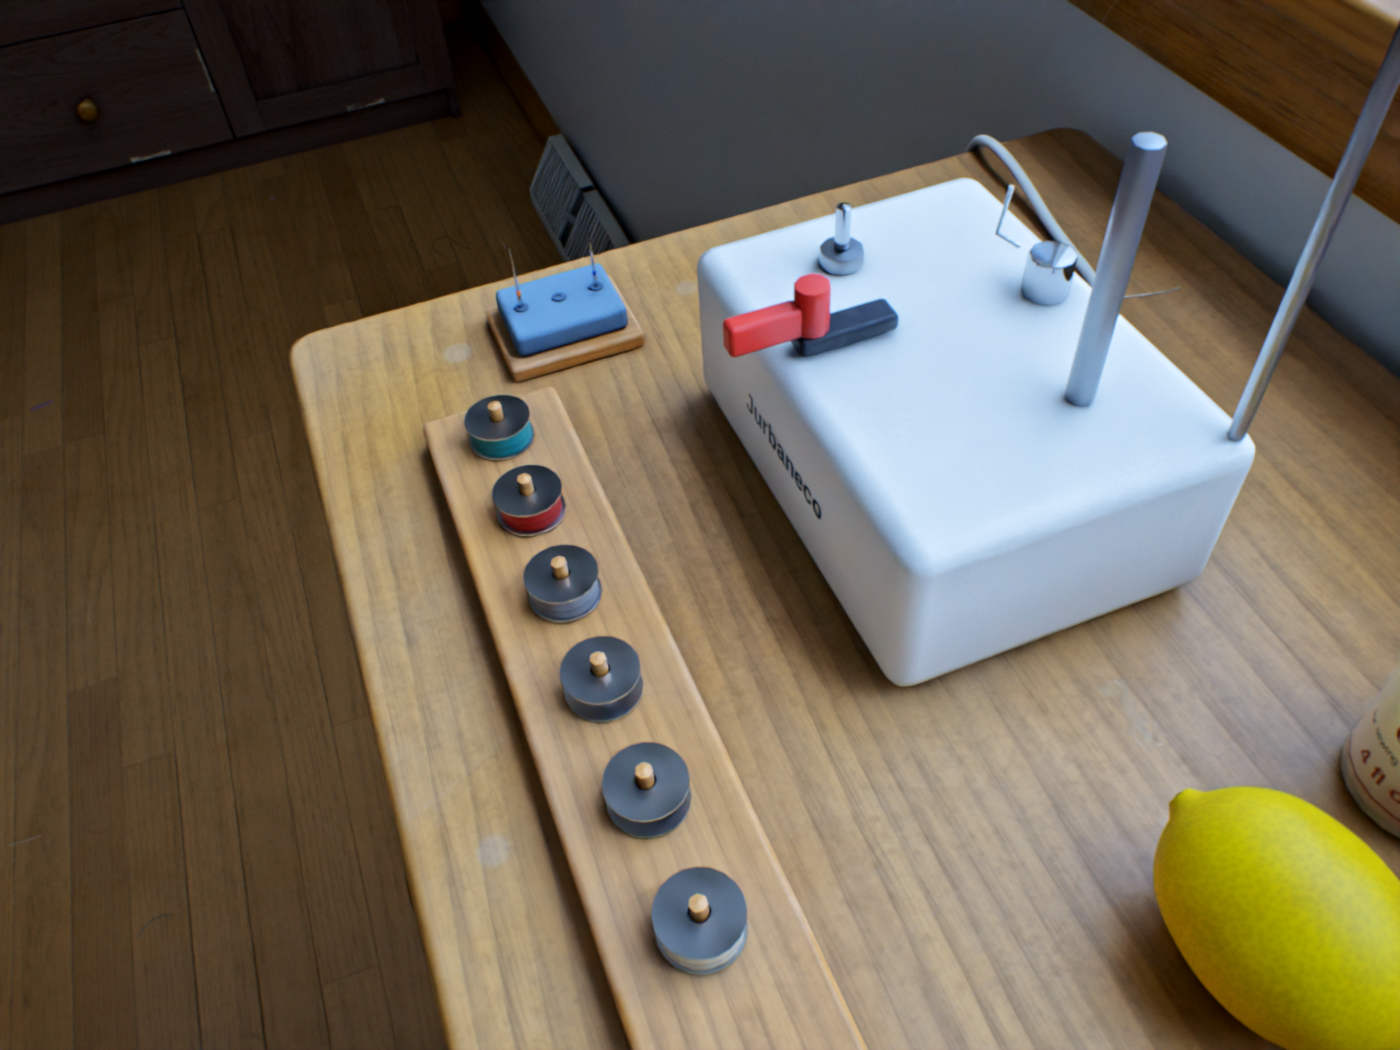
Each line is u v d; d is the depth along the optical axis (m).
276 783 1.228
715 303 0.410
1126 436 0.339
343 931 1.112
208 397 1.667
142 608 1.405
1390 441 0.427
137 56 1.877
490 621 0.382
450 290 1.803
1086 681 0.366
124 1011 1.074
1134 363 0.360
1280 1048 0.290
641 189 1.564
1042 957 0.309
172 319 1.800
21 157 1.921
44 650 1.371
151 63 1.892
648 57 1.343
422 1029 1.045
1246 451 0.335
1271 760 0.344
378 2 1.961
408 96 2.085
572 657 0.355
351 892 1.139
